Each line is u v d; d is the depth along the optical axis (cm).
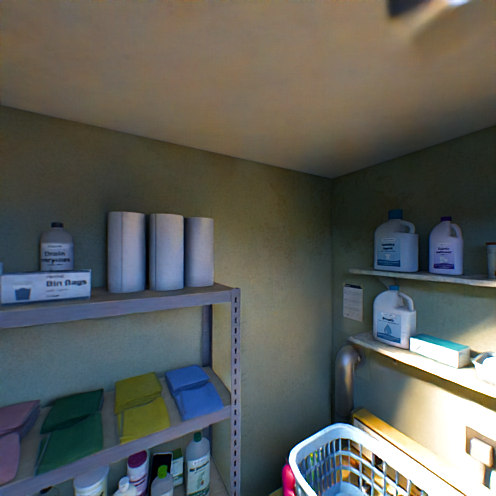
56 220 88.5
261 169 134.1
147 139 104.1
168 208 108.7
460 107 81.5
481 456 92.8
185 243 96.6
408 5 16.4
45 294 65.8
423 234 114.3
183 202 112.1
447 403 105.9
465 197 100.6
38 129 85.8
